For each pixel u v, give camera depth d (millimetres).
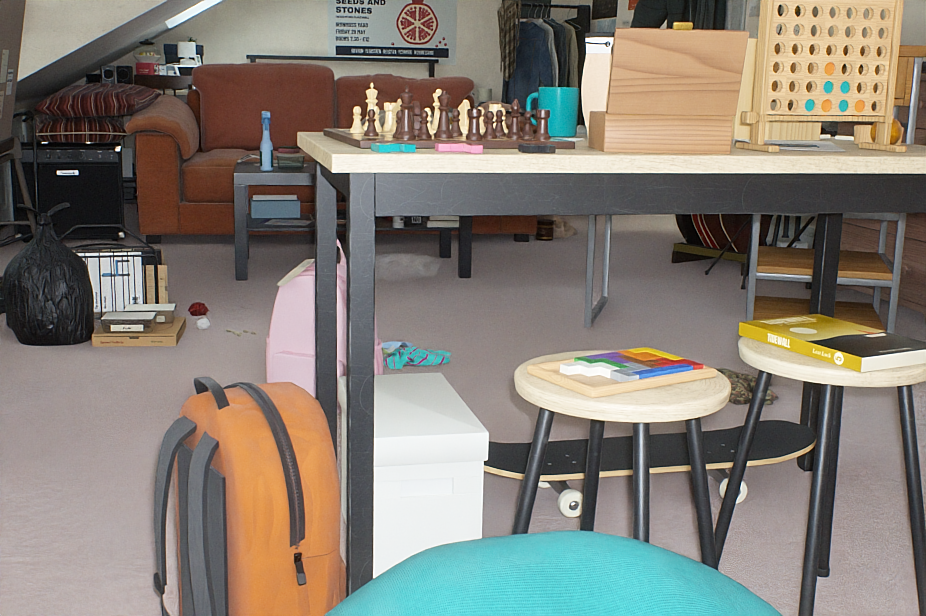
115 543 2123
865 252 4193
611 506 2358
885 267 3864
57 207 3611
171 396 3076
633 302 4496
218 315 4094
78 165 5637
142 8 5201
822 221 2487
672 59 1783
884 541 2209
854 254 4139
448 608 956
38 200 5300
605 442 2475
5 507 2285
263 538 1435
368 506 1836
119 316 3642
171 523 2222
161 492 1566
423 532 1940
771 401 3122
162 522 1571
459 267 4933
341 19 8746
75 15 5144
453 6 8916
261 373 3329
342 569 1558
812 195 1908
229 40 8597
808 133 2349
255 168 4903
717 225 5127
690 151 1854
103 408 2957
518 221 5951
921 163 1898
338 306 2896
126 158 7583
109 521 2226
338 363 2898
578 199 1817
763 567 2079
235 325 3942
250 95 6191
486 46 9040
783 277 3821
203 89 6160
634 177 1831
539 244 5979
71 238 5690
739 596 1052
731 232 5150
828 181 1909
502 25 8701
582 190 1816
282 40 8683
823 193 1912
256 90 6194
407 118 1848
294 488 1452
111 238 5749
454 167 1723
